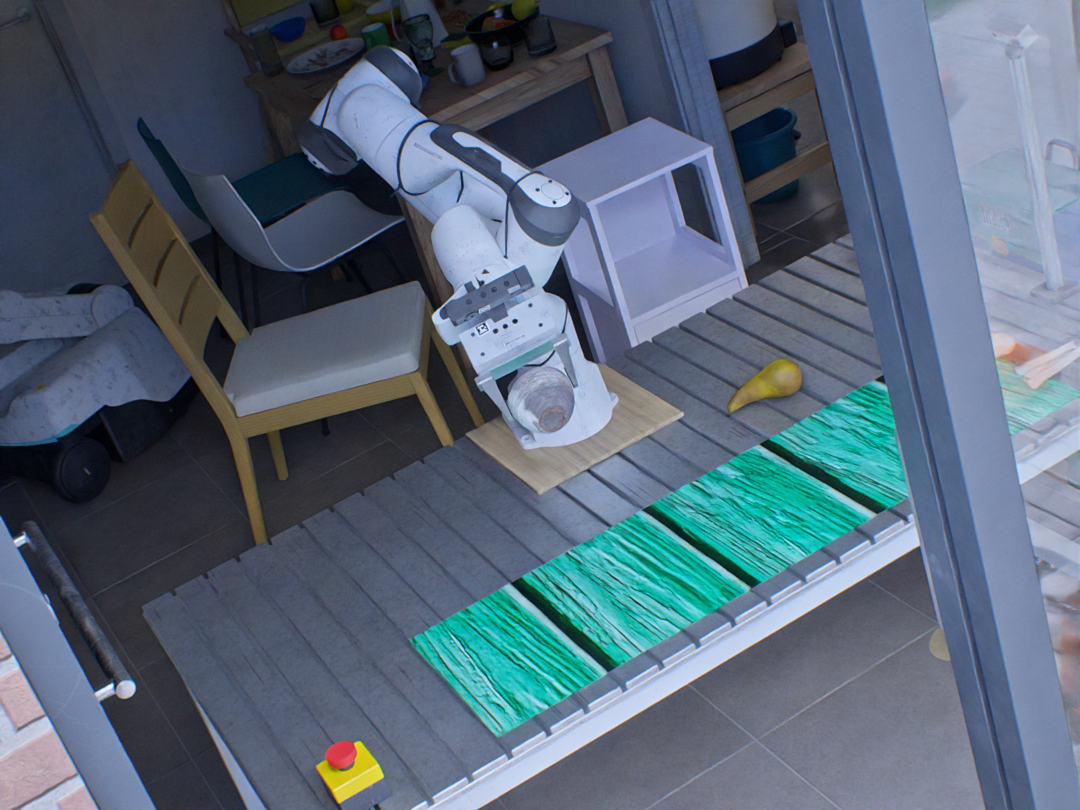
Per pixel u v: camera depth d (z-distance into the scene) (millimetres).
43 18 6150
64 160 6362
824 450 2691
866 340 2945
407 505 2929
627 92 5182
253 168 6634
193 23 6363
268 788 2384
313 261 4965
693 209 5164
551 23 5227
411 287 4584
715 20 5107
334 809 2303
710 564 2523
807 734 3361
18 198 6329
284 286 6134
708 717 3490
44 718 1381
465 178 2784
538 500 2818
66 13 6138
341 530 2923
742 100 5157
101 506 5092
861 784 3203
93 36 6217
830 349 2955
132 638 4407
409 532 2852
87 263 6517
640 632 2434
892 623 3570
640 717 3552
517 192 2475
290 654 2649
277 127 5766
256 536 4493
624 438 2887
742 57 5162
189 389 5392
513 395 2385
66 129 6332
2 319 5015
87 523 5025
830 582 2467
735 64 5167
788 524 2550
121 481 5193
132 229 4274
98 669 4329
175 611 2859
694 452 2801
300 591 2796
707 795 3299
